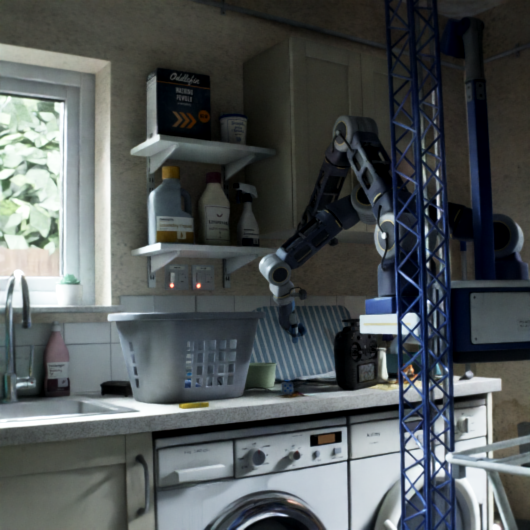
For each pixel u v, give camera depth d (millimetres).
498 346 1405
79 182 2417
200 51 2537
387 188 1798
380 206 1799
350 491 2076
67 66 2372
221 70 2582
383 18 3050
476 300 1393
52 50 2234
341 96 2492
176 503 1766
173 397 1926
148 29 2427
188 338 1926
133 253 2331
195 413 1762
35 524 1572
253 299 2596
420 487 2173
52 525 1593
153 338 1898
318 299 2759
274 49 2458
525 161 3035
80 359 2229
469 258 3264
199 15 2542
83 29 2296
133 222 2363
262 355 2482
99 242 2394
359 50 2961
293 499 1918
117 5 2366
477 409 2388
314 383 2356
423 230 1379
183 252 2282
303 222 2168
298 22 2761
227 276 2535
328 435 2033
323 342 2644
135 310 2341
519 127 3059
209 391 1984
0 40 2142
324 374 2505
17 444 1554
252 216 2454
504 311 1409
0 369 2090
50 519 1592
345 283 2848
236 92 2613
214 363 1984
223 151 2355
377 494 2130
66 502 1615
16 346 2122
